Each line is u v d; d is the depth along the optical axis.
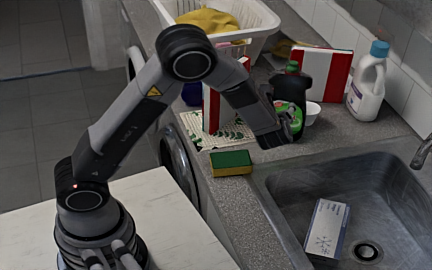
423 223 1.289
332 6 1.725
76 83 3.017
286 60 1.706
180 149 1.683
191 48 0.737
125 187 1.380
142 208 1.324
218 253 1.222
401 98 1.474
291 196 1.393
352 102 1.474
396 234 1.349
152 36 1.808
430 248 1.273
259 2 1.633
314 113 1.450
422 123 1.404
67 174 0.910
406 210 1.351
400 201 1.372
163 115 1.975
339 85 1.479
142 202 1.340
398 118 1.490
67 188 0.887
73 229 0.974
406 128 1.454
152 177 1.414
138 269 0.687
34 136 2.633
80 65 3.170
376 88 1.375
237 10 1.760
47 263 1.174
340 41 1.732
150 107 0.811
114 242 0.732
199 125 1.427
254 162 1.323
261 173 1.290
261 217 1.180
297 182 1.357
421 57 1.343
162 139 1.873
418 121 1.420
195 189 1.654
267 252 1.102
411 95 1.425
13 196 2.301
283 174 1.316
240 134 1.404
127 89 0.827
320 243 1.272
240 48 1.549
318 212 1.354
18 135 2.634
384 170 1.410
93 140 0.852
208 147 1.358
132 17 1.917
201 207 1.669
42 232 1.246
